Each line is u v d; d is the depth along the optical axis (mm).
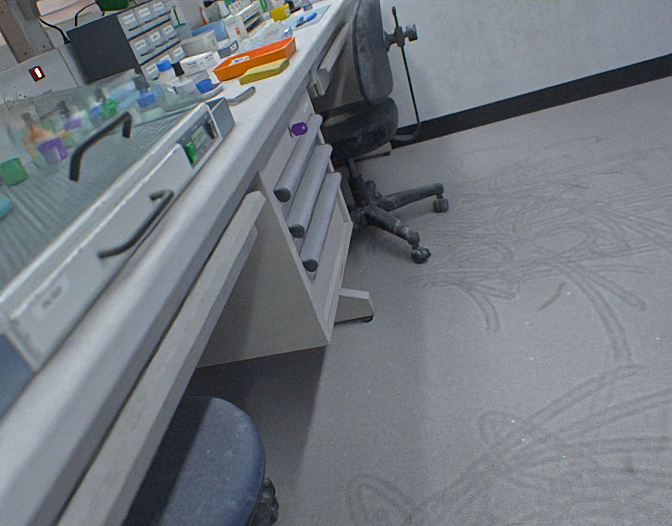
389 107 1990
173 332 606
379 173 2795
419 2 2625
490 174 2399
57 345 464
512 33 2644
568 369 1384
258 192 883
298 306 1128
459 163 2592
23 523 356
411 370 1557
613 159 2172
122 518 500
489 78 2762
